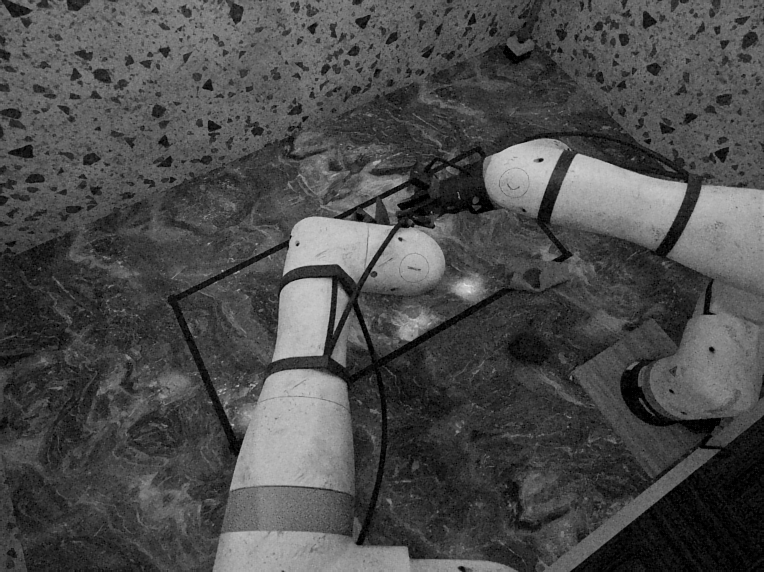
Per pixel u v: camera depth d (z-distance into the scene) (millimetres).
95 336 1003
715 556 1480
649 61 1119
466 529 859
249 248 1102
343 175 1198
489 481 895
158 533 847
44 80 787
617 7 1125
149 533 847
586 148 1252
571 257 1108
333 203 1161
